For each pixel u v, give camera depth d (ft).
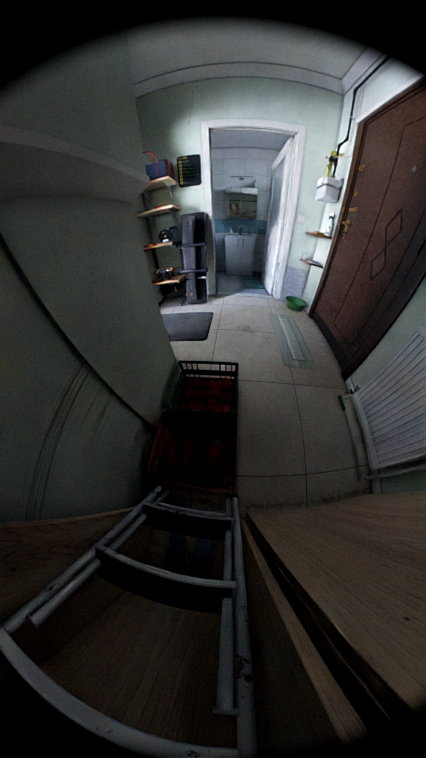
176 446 2.375
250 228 6.063
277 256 4.372
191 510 1.471
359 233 1.504
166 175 1.517
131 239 0.897
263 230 6.048
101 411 1.079
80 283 0.612
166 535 1.460
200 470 2.026
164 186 2.009
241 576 0.548
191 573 1.072
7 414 0.305
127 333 1.297
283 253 3.973
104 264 0.745
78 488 0.717
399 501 0.705
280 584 0.361
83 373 0.859
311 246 3.465
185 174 1.740
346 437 2.397
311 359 3.596
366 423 2.016
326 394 2.992
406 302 1.111
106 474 1.066
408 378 1.159
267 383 3.195
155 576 0.459
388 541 0.290
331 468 2.111
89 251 0.562
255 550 0.691
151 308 1.658
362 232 1.413
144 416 1.789
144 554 1.184
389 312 1.525
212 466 1.887
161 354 2.161
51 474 0.524
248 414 2.811
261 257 7.723
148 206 2.580
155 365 2.009
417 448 0.902
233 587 0.440
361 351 2.480
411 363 1.100
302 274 4.519
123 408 1.406
